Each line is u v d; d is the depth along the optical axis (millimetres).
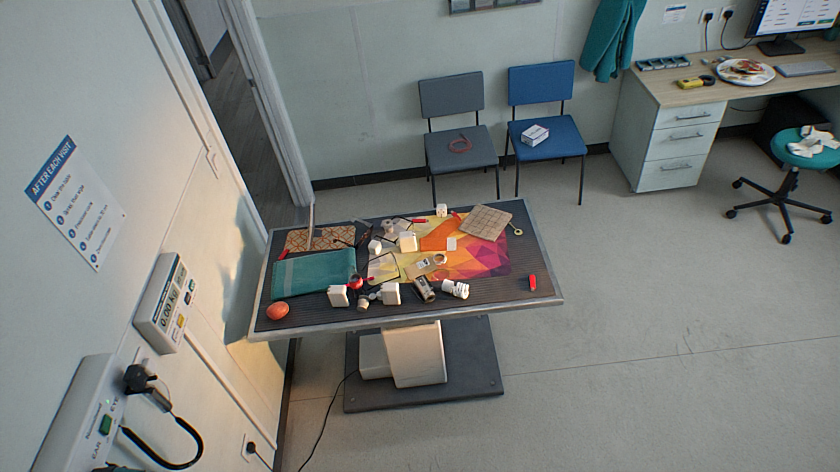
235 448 1859
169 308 1426
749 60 2878
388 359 2272
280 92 3144
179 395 1521
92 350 1171
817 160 2636
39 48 1124
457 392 2417
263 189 3826
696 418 2255
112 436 1092
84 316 1159
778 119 3307
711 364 2430
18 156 1027
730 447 2153
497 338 2664
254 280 2275
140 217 1436
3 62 1019
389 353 2226
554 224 3223
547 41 3049
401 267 2007
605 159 3637
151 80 1594
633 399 2349
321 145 3463
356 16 2861
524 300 1834
